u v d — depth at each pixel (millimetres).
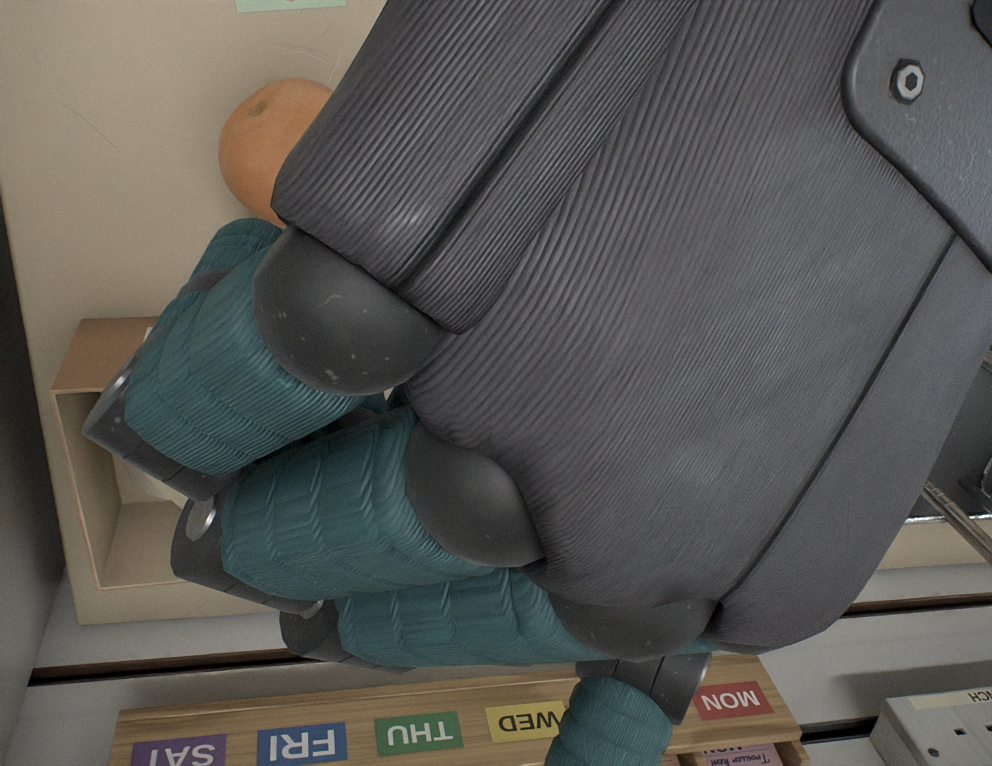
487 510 70
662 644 82
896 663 623
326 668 567
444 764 468
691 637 84
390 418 82
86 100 415
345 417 133
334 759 464
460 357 67
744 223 65
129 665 555
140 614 574
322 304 62
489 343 66
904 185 71
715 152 65
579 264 65
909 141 69
